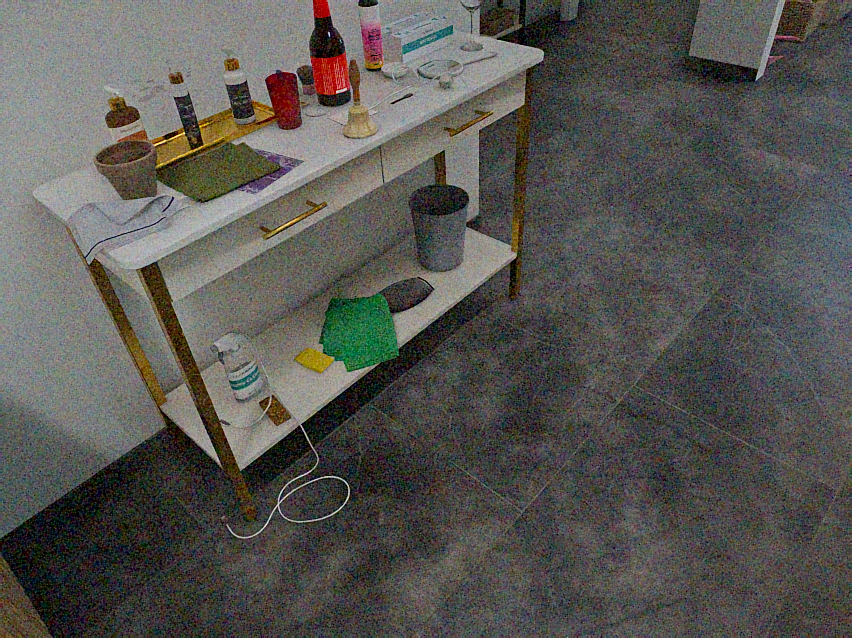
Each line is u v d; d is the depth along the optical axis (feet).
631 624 4.811
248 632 4.933
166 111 4.939
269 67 5.449
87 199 4.234
